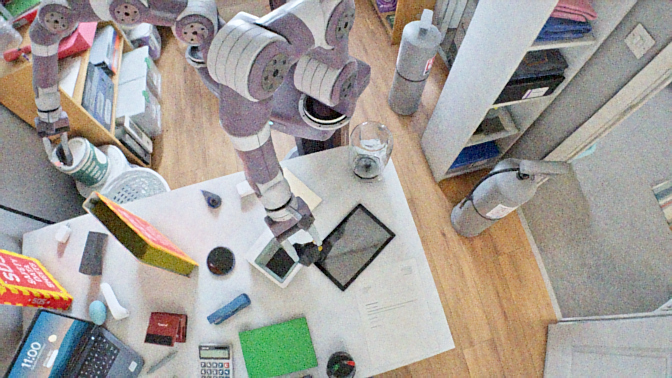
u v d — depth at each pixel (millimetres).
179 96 2141
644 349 939
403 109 2048
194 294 984
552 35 912
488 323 1643
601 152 2038
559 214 1868
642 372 913
